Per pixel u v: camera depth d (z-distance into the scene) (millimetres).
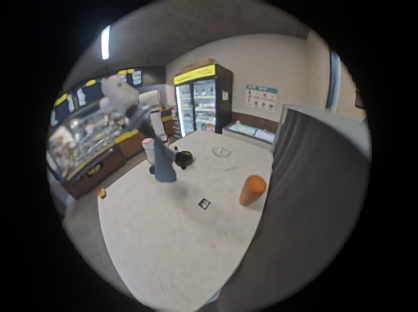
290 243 91
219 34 693
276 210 288
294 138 354
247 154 872
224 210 449
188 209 456
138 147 2391
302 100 802
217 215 427
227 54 1075
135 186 552
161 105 3421
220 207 466
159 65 1825
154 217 390
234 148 965
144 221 355
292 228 126
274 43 461
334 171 63
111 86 114
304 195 150
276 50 545
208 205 479
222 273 166
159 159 311
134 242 231
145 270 121
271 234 206
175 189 567
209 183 611
